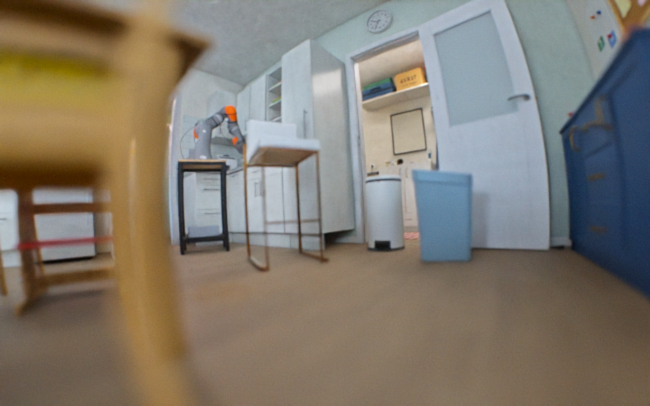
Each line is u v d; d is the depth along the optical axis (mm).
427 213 1325
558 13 1085
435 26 1658
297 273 1251
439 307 681
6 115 96
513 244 1398
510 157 1382
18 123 106
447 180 1258
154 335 172
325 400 336
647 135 354
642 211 418
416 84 3129
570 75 1143
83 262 1465
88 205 845
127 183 173
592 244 799
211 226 2145
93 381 293
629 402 154
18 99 102
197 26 2112
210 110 3080
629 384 182
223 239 2148
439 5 1687
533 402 243
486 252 1430
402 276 1077
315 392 357
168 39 400
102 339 449
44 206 683
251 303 809
